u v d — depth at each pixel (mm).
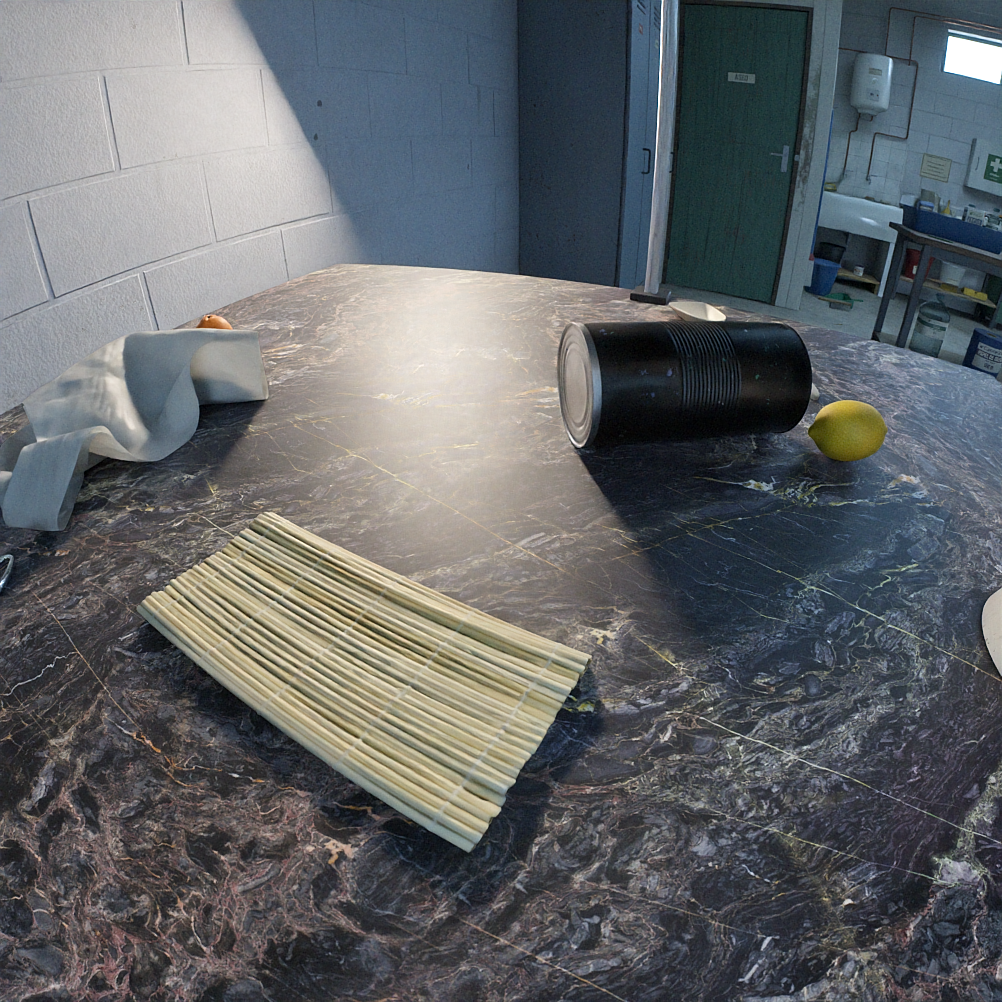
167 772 215
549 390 530
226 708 246
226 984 143
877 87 3121
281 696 244
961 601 272
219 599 297
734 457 421
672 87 611
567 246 2259
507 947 159
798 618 278
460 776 210
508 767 210
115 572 329
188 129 893
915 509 353
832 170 3965
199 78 861
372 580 306
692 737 226
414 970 152
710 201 3237
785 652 260
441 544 347
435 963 155
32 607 299
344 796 211
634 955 152
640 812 200
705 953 149
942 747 197
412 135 1504
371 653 267
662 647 271
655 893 171
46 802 193
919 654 245
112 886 167
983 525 331
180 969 145
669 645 272
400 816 204
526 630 286
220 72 894
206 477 423
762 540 336
